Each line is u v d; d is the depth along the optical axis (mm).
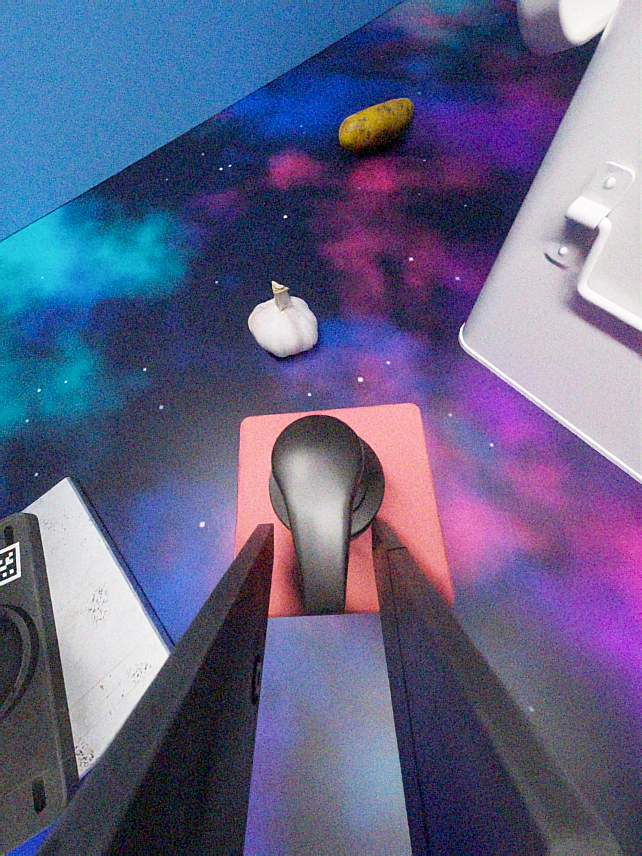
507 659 200
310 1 456
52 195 408
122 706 201
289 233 361
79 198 423
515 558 220
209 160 428
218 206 391
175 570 238
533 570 216
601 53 126
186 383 299
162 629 221
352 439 70
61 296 358
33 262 384
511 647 202
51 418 299
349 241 348
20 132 358
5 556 233
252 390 289
